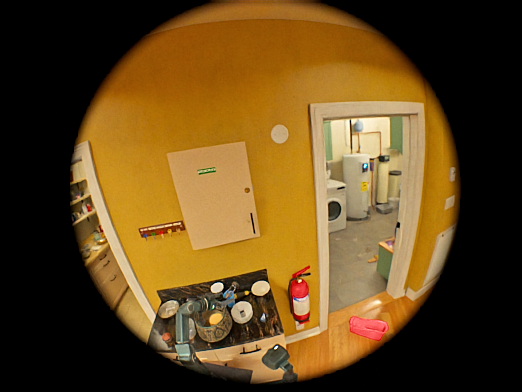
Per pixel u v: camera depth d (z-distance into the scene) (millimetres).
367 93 1123
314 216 1266
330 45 999
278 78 995
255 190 1132
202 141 999
